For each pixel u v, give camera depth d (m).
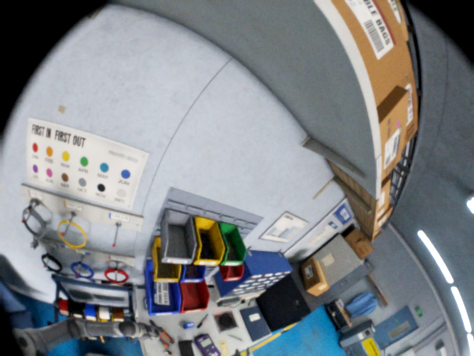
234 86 0.273
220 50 0.186
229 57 0.207
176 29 0.102
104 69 0.087
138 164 0.308
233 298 0.984
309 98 0.221
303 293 1.071
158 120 0.260
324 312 3.520
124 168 0.292
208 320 0.875
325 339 2.670
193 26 0.102
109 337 0.622
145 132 0.264
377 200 0.424
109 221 0.356
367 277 3.256
